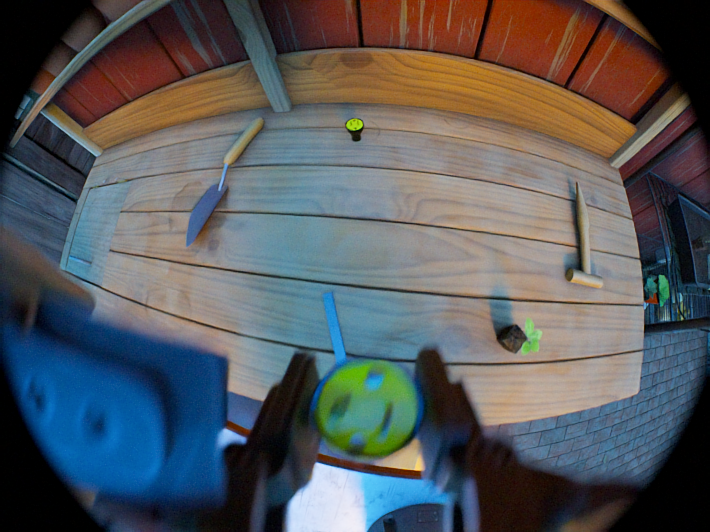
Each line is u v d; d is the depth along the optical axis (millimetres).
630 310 327
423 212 417
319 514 365
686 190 351
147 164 525
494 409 325
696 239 235
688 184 325
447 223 409
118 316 419
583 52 241
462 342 360
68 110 387
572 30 206
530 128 444
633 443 752
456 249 397
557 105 352
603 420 886
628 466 694
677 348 856
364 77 418
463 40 325
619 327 323
